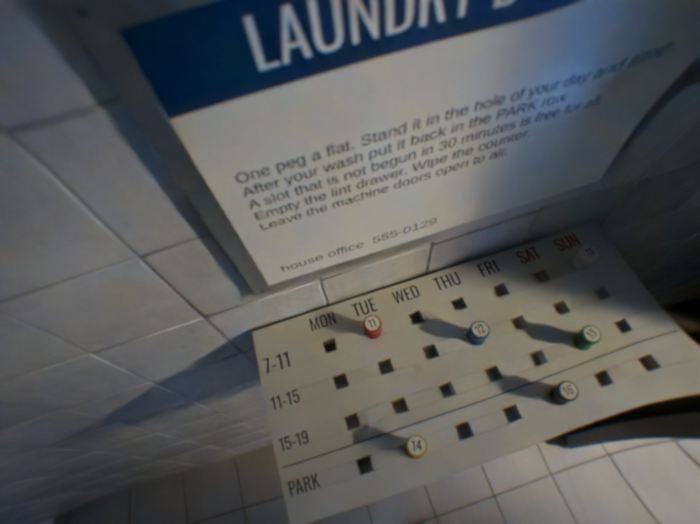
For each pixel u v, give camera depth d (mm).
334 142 304
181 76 228
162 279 411
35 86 219
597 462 1268
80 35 195
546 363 493
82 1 186
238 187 315
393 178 361
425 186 385
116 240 341
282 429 491
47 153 254
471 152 362
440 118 316
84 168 272
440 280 565
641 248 784
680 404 1329
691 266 1026
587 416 457
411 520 1252
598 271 544
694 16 308
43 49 207
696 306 1479
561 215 550
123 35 200
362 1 222
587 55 302
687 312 1471
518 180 423
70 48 208
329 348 555
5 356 441
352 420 506
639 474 1247
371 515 1272
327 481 457
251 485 1357
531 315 525
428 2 232
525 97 322
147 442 927
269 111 266
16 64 210
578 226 582
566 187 465
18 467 790
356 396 500
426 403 487
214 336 553
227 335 562
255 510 1316
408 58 262
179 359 583
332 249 431
